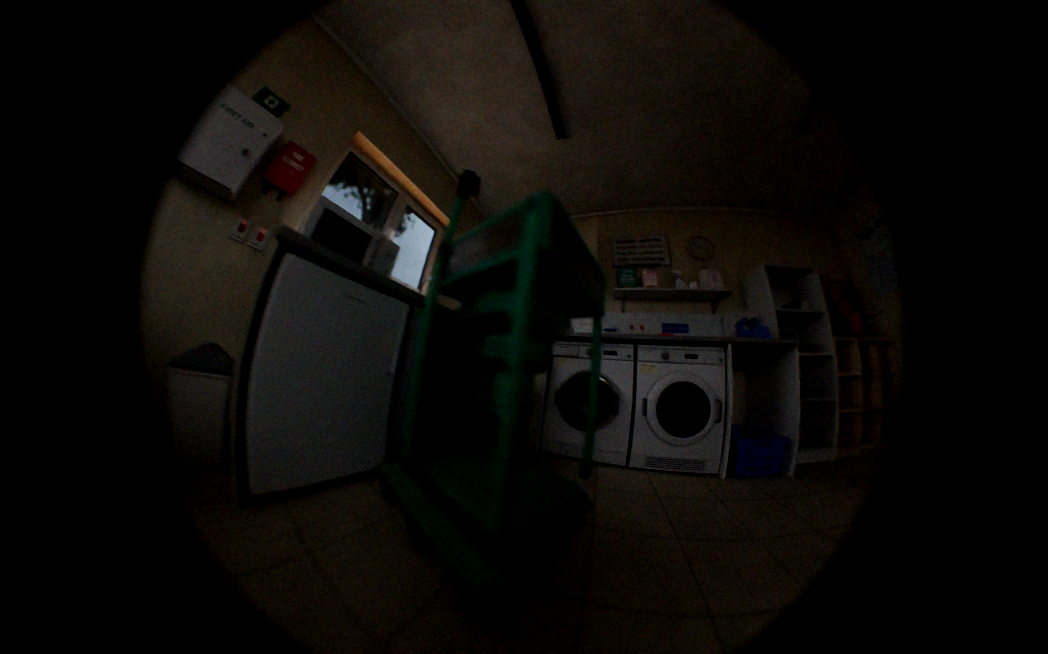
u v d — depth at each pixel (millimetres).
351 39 478
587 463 618
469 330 805
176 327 263
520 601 292
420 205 1667
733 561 290
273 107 388
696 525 504
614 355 1285
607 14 446
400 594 252
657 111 960
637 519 606
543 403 1372
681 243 1732
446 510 441
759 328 983
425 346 586
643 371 1193
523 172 1771
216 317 428
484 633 203
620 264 1938
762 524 383
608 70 783
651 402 1097
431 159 1532
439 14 478
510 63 823
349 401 636
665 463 1008
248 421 319
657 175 1504
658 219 1878
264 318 380
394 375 834
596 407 663
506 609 236
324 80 542
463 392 768
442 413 687
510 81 949
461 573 266
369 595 221
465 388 777
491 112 1192
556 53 735
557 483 573
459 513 410
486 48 723
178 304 266
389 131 1088
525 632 213
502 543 263
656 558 396
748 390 1218
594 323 728
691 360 1080
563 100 1053
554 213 416
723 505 579
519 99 1080
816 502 329
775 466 710
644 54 618
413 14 445
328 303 565
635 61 678
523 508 432
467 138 1427
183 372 223
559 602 290
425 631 182
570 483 576
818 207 931
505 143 1470
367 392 709
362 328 692
